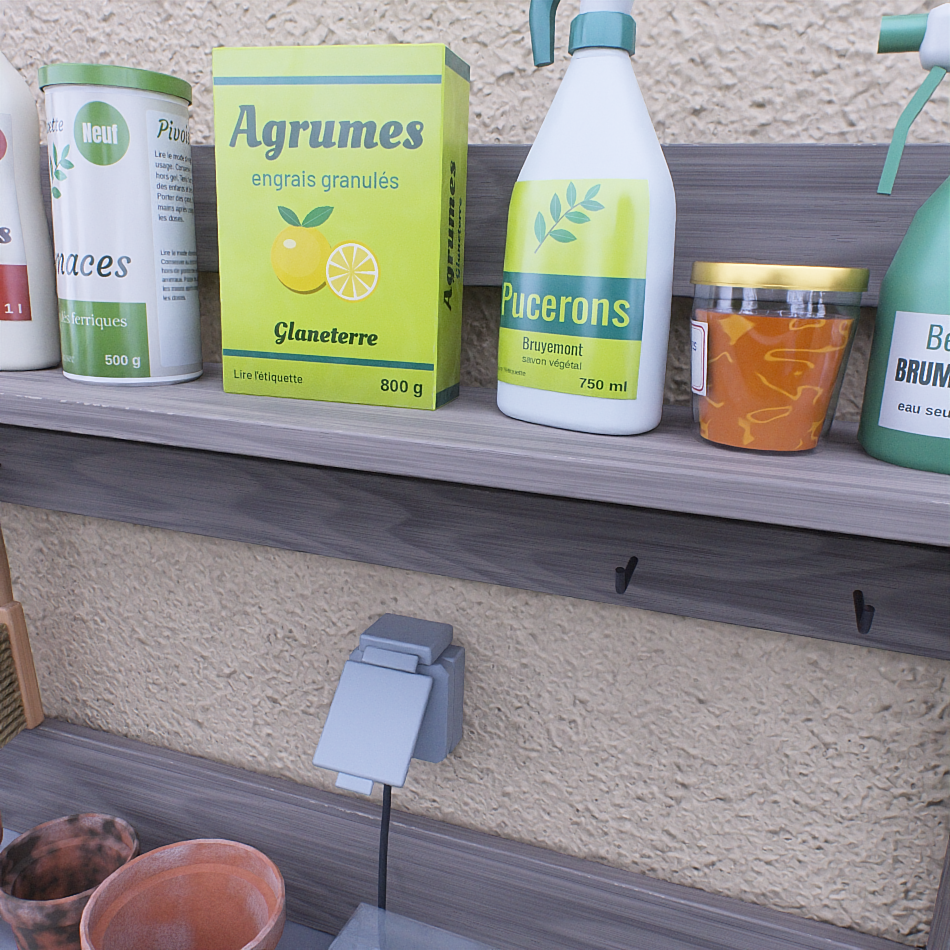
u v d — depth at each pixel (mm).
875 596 532
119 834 742
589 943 661
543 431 463
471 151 554
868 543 527
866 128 507
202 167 622
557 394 463
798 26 507
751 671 604
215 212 627
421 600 682
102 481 720
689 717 628
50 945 665
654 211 428
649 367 448
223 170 506
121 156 517
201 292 686
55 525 795
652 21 532
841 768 598
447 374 527
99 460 716
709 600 568
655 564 575
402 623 673
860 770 594
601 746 657
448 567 628
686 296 530
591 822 675
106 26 660
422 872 700
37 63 689
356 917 734
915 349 397
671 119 541
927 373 394
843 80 505
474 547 617
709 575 564
